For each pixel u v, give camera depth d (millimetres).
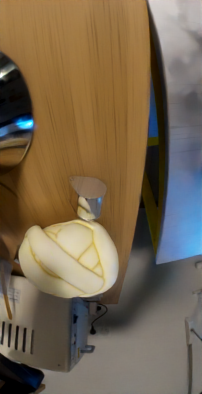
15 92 81
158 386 386
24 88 85
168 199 225
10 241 247
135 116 107
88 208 137
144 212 1417
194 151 166
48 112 104
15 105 86
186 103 127
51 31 60
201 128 144
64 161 136
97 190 136
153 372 487
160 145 206
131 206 177
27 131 107
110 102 100
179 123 144
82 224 174
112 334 738
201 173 189
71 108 103
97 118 109
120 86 91
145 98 97
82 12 51
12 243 252
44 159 133
